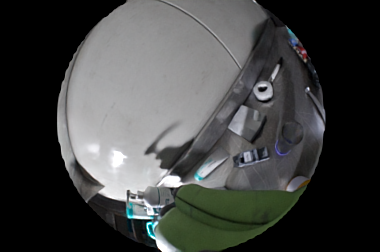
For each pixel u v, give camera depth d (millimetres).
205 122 208
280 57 114
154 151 194
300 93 75
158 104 151
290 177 53
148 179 240
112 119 125
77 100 67
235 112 211
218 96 189
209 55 139
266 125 138
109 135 133
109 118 121
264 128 140
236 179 139
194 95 168
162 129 176
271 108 138
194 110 183
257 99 177
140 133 161
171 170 232
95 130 113
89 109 92
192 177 239
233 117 203
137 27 70
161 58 116
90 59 54
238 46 144
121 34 64
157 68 122
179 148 217
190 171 259
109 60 79
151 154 195
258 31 127
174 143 204
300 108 75
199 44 122
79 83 58
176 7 65
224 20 101
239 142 178
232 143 193
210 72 156
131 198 291
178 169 236
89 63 57
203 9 78
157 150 196
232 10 81
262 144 131
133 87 120
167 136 188
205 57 139
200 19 93
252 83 190
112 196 239
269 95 137
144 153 186
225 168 174
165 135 185
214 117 192
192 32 106
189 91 161
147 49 100
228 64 160
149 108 147
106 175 168
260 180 99
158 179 257
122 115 131
